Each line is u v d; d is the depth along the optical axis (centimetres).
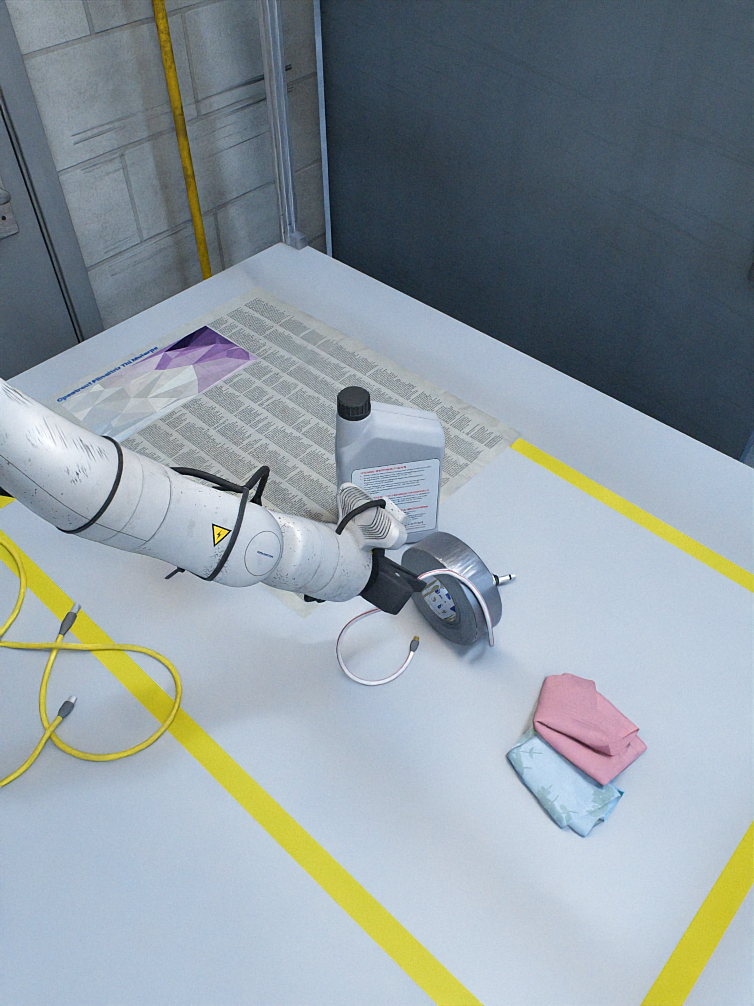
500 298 178.6
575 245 156.4
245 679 97.8
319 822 85.7
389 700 95.7
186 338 146.8
